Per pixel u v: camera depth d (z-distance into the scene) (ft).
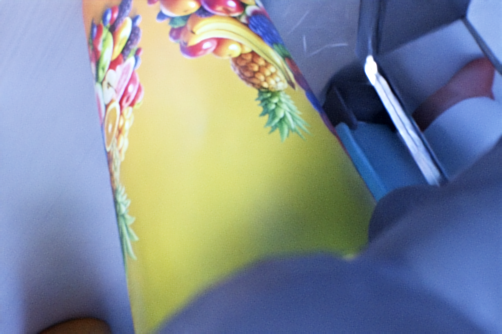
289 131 0.464
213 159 0.445
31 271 1.014
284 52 0.557
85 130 0.817
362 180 0.491
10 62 0.685
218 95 0.478
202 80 0.489
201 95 0.480
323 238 0.404
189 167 0.449
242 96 0.477
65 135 0.808
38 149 0.807
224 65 0.498
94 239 1.021
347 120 0.916
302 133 0.469
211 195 0.430
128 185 0.494
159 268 0.435
